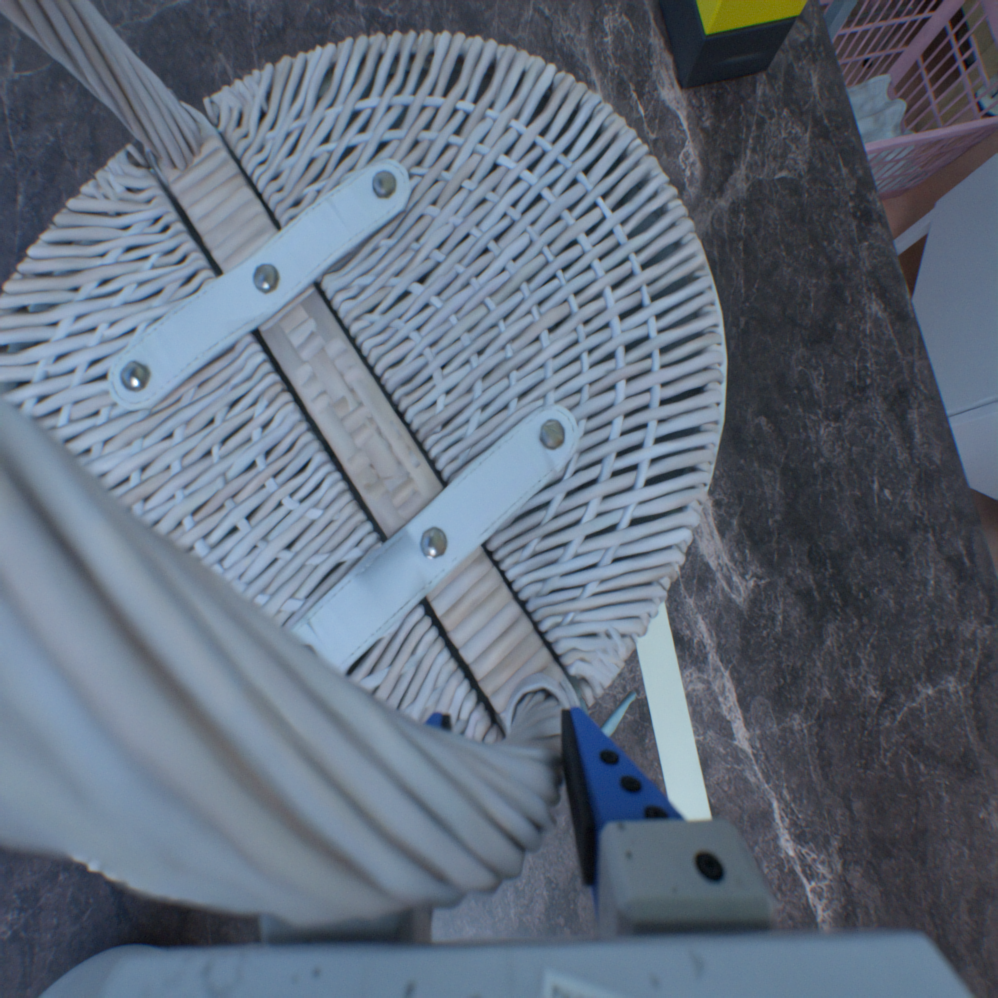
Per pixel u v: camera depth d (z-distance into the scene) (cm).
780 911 26.0
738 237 30.8
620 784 7.3
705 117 31.8
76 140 30.2
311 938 5.4
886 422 29.6
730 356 29.8
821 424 29.4
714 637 27.7
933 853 26.6
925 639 28.0
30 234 29.4
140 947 23.4
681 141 31.5
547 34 32.2
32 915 24.9
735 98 32.0
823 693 27.5
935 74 131.1
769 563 28.3
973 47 108.2
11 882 25.0
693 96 32.0
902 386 29.9
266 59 31.3
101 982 21.0
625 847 5.9
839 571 28.4
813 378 29.8
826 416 29.5
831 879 26.3
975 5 106.7
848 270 30.8
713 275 30.4
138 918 25.0
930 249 107.1
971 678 27.8
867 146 98.1
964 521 29.0
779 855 26.3
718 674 27.4
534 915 25.6
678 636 27.6
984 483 97.5
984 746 27.4
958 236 100.3
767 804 26.7
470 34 32.0
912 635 28.0
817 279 30.6
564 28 32.3
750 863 5.7
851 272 30.7
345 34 31.7
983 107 128.6
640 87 31.9
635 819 6.6
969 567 28.6
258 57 31.3
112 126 30.4
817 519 28.7
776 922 25.9
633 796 7.1
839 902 26.1
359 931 5.4
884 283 30.7
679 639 27.6
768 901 5.3
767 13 28.4
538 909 25.6
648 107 31.7
